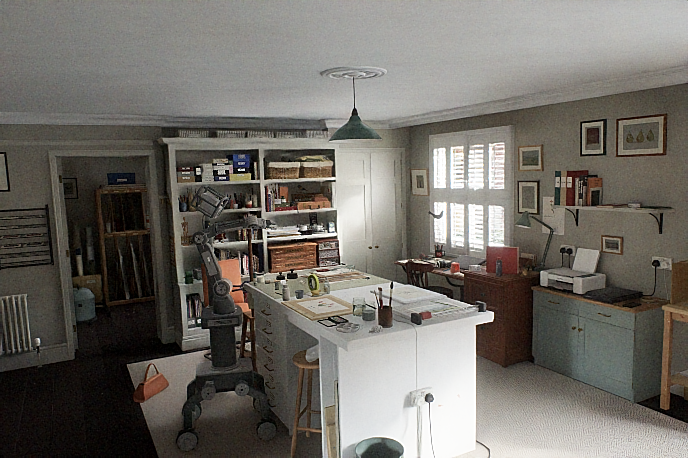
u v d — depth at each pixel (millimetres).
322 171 6084
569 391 4129
